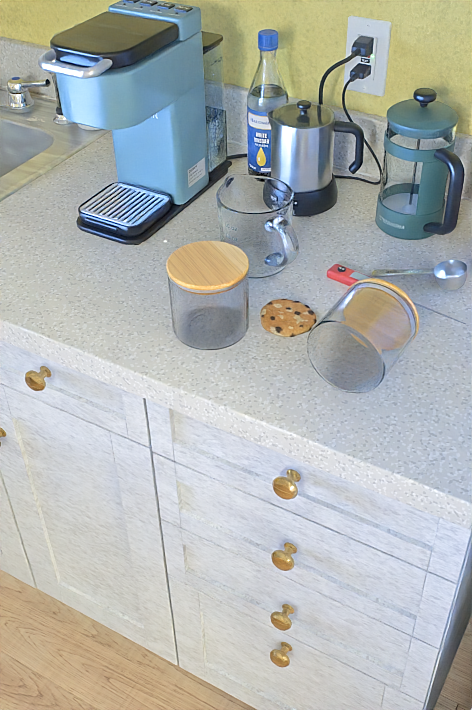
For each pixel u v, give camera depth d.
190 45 1.150
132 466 1.198
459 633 1.408
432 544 0.968
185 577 1.315
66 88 1.082
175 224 1.253
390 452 0.883
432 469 0.864
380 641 1.147
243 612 1.289
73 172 1.389
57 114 1.527
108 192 1.280
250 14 1.323
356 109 1.326
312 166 1.212
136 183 1.290
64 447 1.286
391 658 1.158
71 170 1.395
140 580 1.405
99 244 1.213
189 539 1.238
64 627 1.738
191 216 1.271
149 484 1.203
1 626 1.742
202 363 1.002
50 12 1.530
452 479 0.853
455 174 1.089
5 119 1.553
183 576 1.316
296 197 1.238
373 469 0.871
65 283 1.137
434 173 1.136
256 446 1.032
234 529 1.171
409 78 1.250
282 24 1.305
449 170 1.095
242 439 1.038
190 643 1.450
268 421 0.923
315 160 1.207
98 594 1.550
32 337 1.060
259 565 1.180
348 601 1.116
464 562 0.966
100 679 1.647
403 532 0.983
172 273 0.972
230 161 1.367
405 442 0.894
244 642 1.359
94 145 1.467
